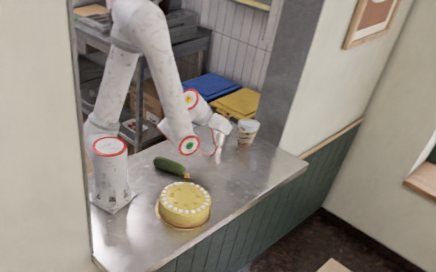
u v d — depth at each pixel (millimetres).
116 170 1257
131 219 1333
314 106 1671
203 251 1774
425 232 2221
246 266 2369
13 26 654
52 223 1023
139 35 1016
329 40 1410
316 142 1946
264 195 1461
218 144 1641
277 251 2528
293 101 1500
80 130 890
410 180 2148
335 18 1343
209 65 2907
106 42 2652
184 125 1241
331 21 1338
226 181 1487
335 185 2561
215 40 2750
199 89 2644
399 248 2402
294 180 2026
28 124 795
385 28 1658
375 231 2483
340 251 2537
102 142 1260
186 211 1267
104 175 1269
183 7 2822
